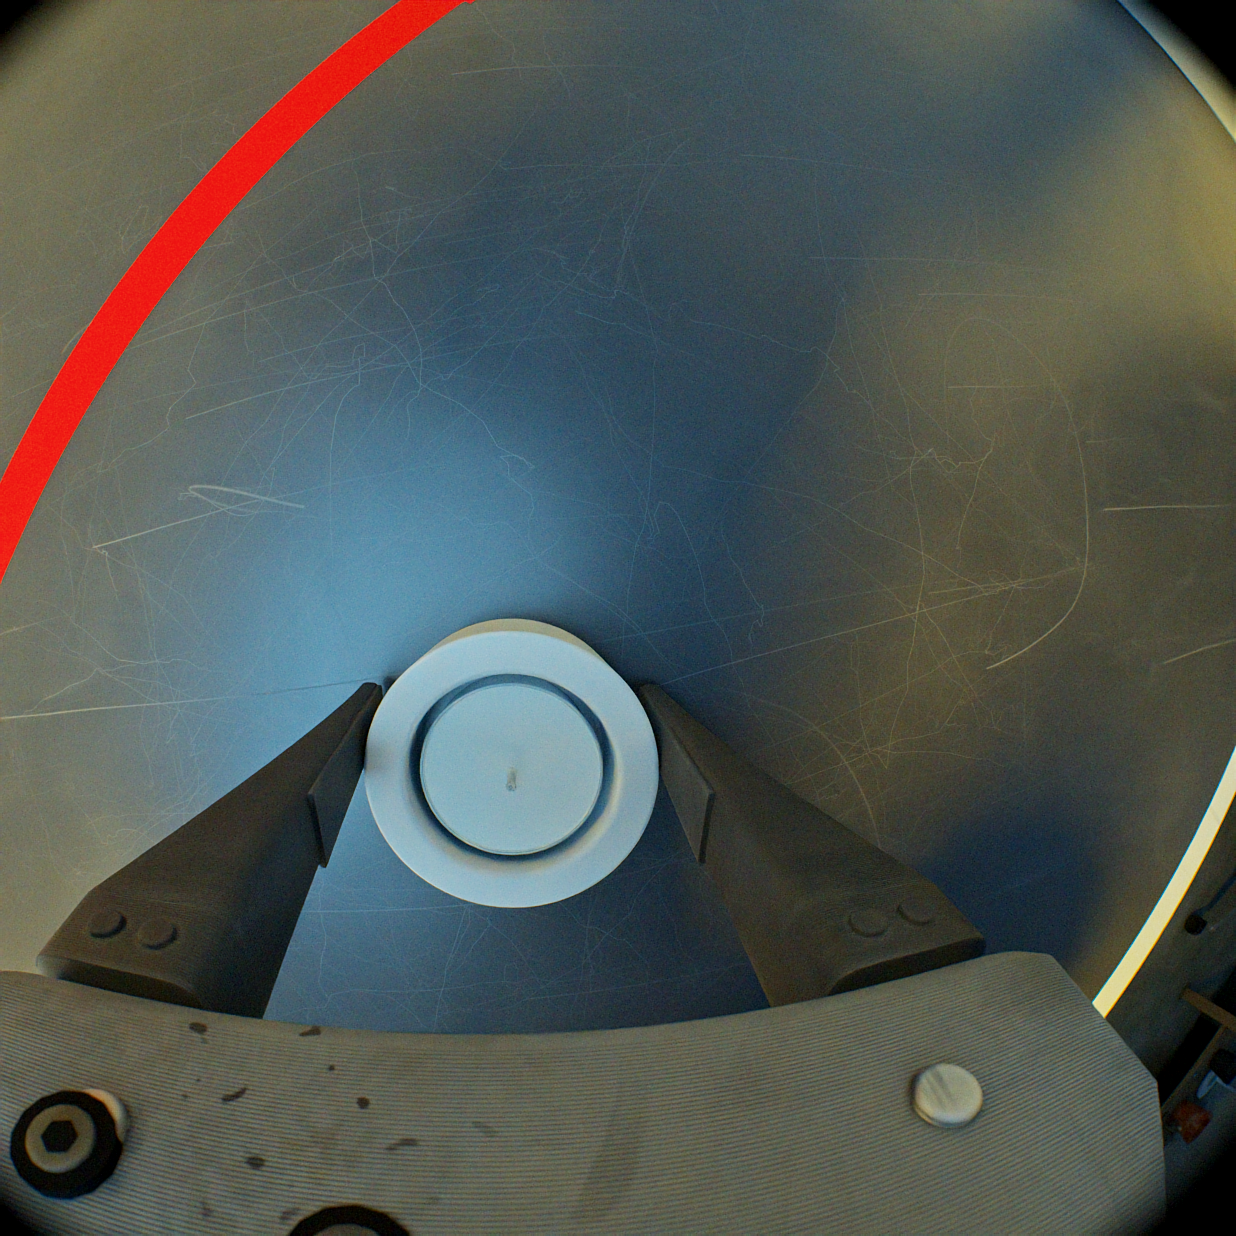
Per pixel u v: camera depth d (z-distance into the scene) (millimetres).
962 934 55
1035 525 168
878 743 165
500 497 148
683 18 141
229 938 53
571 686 119
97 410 131
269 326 137
